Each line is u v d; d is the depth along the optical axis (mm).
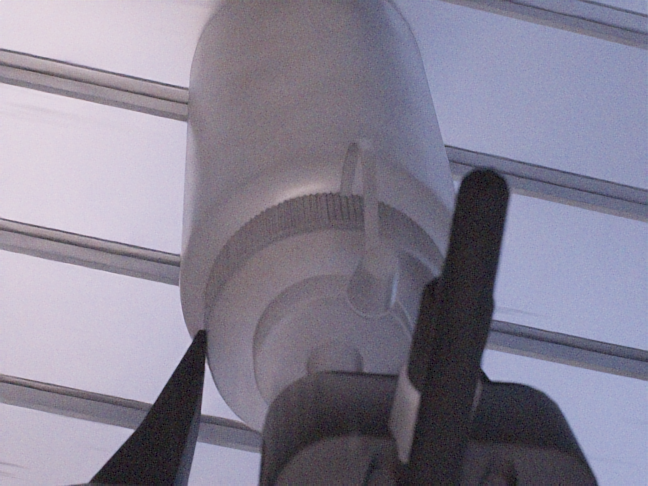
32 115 553
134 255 589
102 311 584
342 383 270
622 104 560
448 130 561
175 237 573
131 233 572
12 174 562
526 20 547
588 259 583
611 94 558
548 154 566
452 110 558
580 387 603
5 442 604
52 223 569
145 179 564
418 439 215
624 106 560
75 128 556
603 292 588
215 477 613
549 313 591
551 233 578
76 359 591
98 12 540
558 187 581
